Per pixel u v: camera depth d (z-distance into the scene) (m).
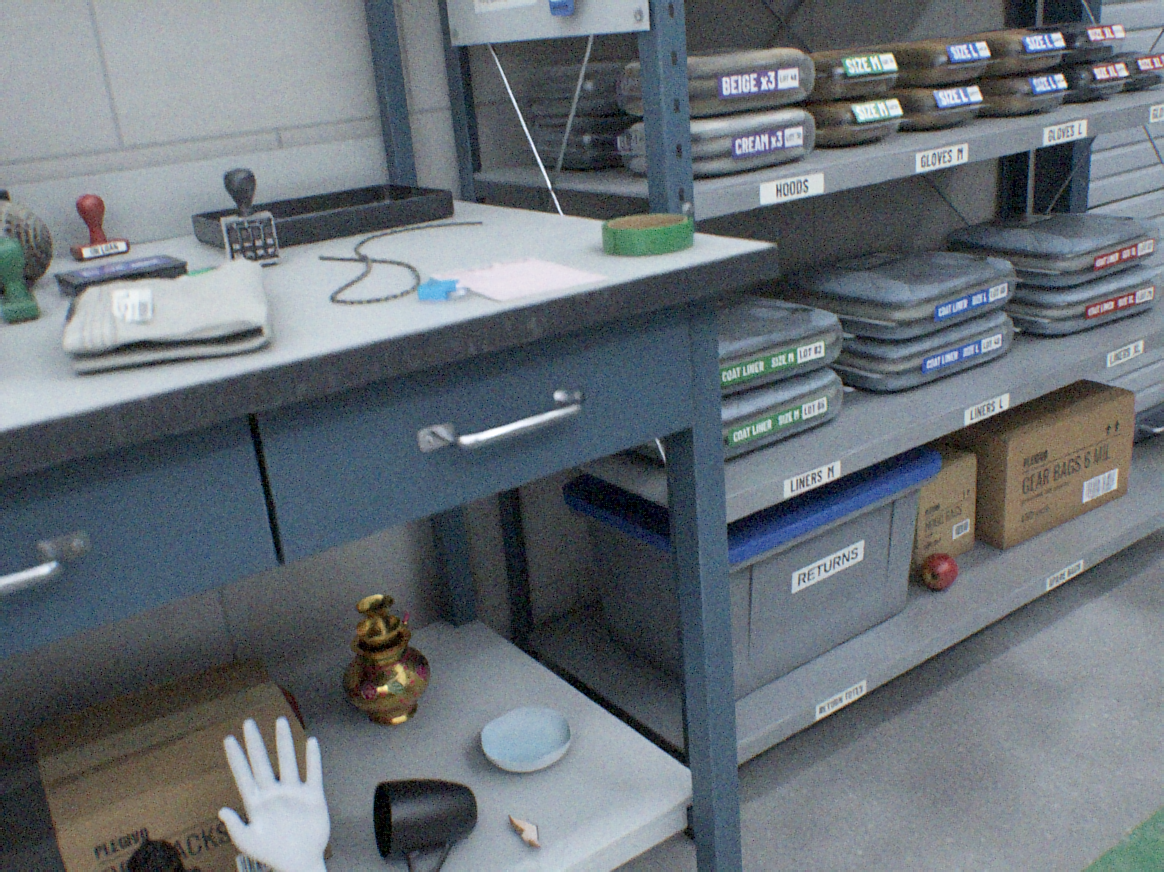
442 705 1.565
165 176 1.414
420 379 0.921
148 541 0.821
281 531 0.881
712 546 1.186
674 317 1.065
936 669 1.975
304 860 1.159
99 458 0.787
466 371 0.945
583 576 2.006
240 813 1.211
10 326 1.004
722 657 1.236
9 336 0.965
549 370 0.995
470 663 1.665
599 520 1.733
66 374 0.826
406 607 1.802
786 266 2.120
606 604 1.854
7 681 1.467
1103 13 2.429
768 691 1.707
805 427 1.641
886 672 1.762
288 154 1.498
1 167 1.326
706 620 1.207
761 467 1.549
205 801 1.187
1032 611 2.133
